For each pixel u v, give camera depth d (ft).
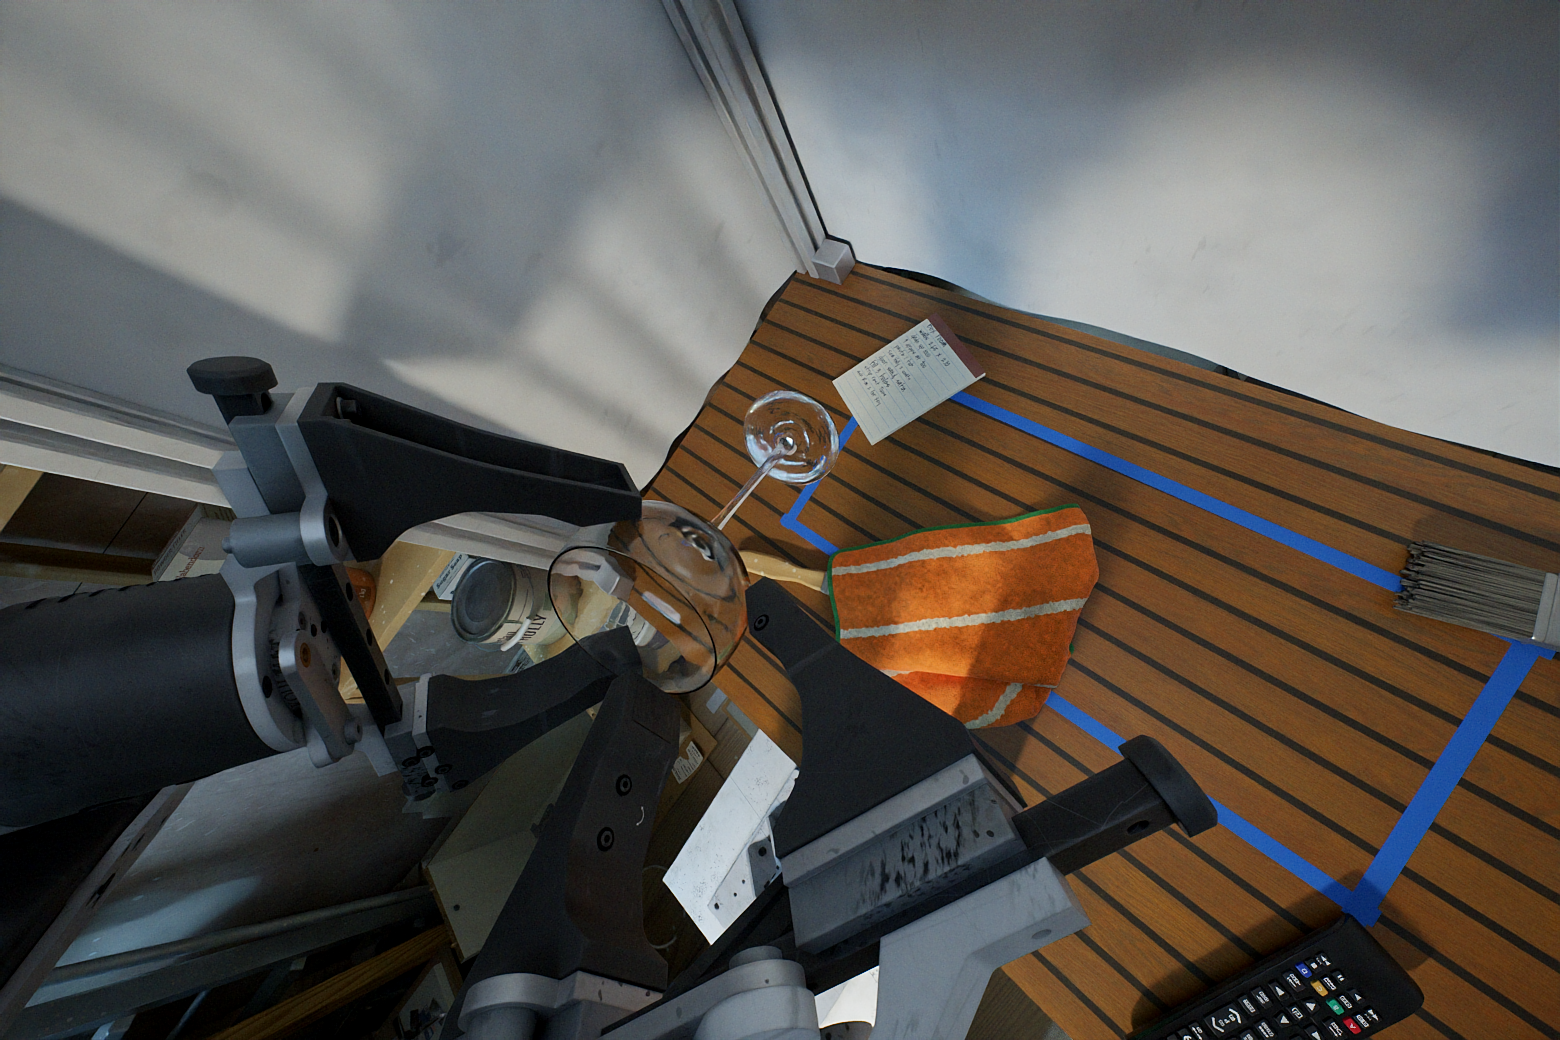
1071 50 0.993
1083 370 1.639
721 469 2.111
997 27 1.034
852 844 0.264
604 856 0.414
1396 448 1.277
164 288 0.967
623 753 0.467
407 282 1.238
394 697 0.559
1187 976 1.158
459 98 1.140
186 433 0.999
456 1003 0.349
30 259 0.845
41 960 0.659
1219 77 0.908
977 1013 3.022
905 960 0.234
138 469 0.950
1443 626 1.155
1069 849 0.230
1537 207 0.801
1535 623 1.067
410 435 0.459
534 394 1.621
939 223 1.683
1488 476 1.196
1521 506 1.161
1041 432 1.635
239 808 3.051
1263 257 1.144
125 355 0.963
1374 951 1.025
